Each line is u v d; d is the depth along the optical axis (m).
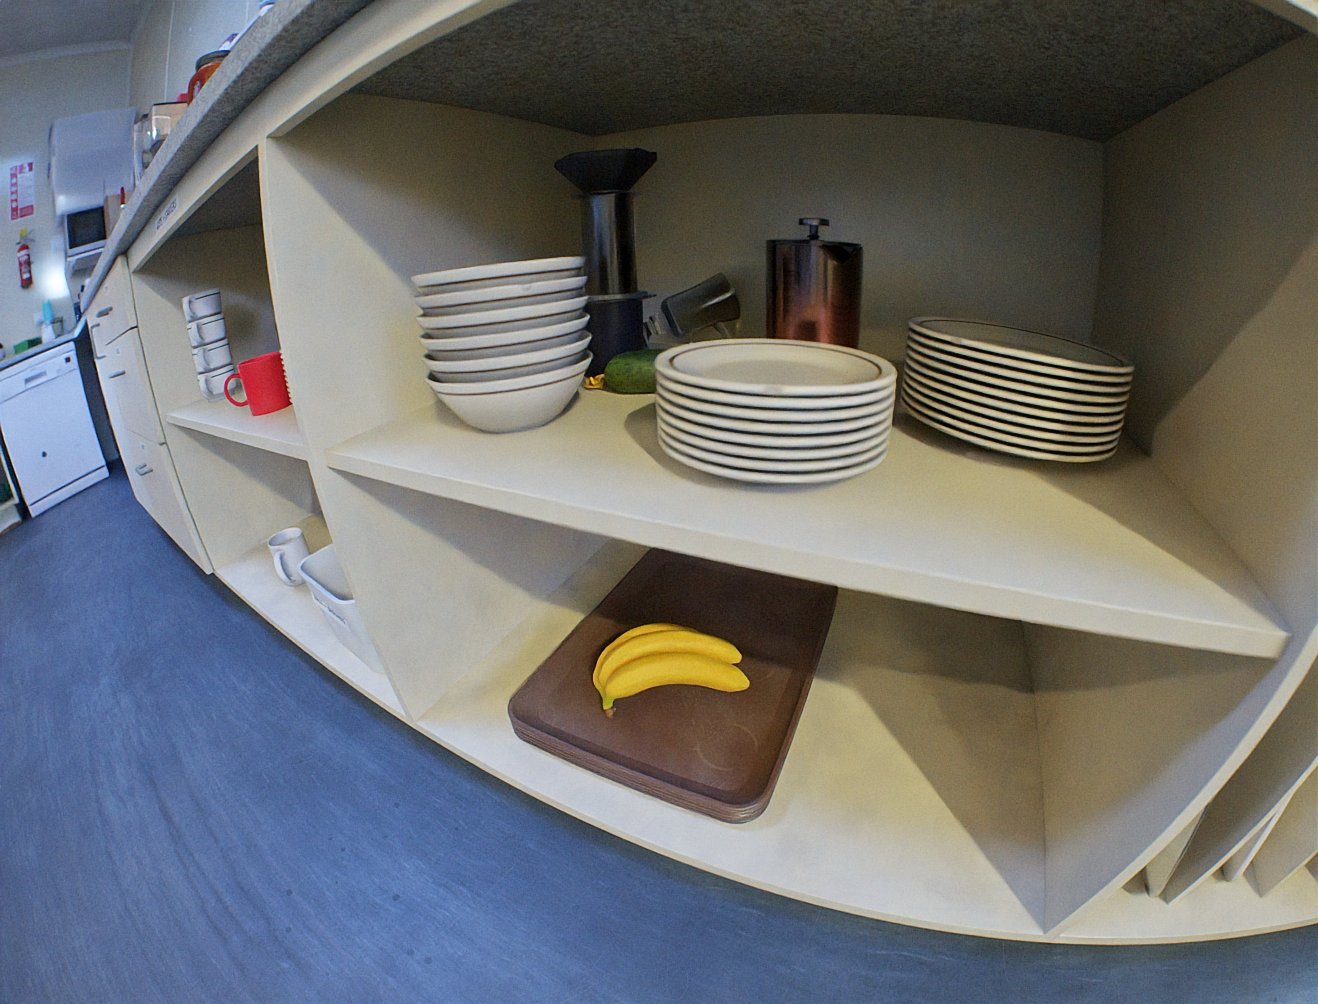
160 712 0.662
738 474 0.317
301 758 0.648
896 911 0.372
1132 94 0.270
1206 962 0.228
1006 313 0.605
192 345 0.714
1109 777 0.323
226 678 0.779
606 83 0.480
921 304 0.656
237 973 0.313
